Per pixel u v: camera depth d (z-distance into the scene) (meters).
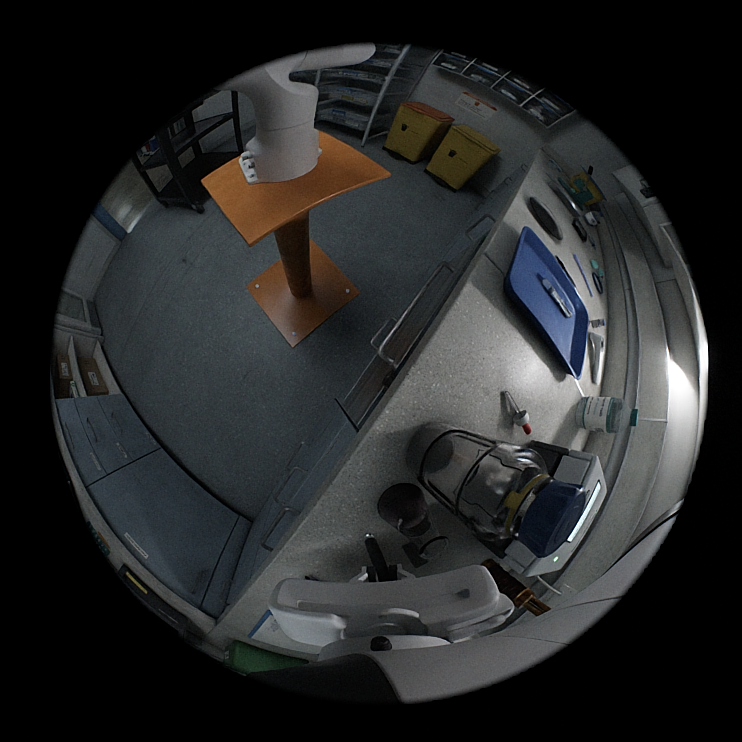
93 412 0.314
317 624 0.076
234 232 0.987
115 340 0.707
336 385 1.145
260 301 1.037
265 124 0.140
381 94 0.546
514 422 0.326
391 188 1.241
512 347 0.326
